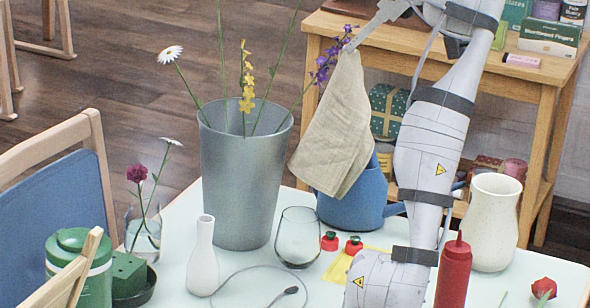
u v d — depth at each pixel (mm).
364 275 1689
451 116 1688
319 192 2489
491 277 2354
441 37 3552
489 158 3868
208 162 2296
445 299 2112
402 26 3600
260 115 2396
